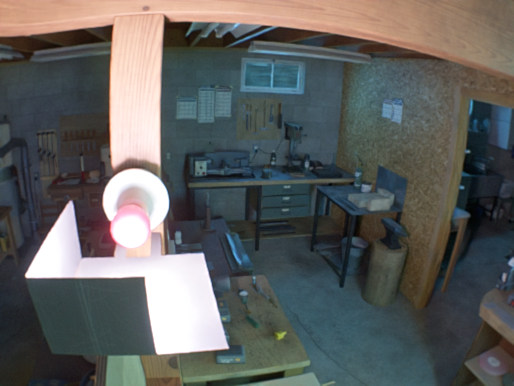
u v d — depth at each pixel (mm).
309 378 1265
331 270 3757
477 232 4817
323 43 3180
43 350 1226
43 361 1166
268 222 4543
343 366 2376
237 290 1824
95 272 492
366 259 3754
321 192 3822
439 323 2802
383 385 2151
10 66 3151
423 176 2995
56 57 2564
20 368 1937
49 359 1185
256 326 1526
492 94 2051
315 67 4208
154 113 581
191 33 3482
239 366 1296
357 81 4008
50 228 3598
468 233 4778
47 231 3516
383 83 3490
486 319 1565
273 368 1306
